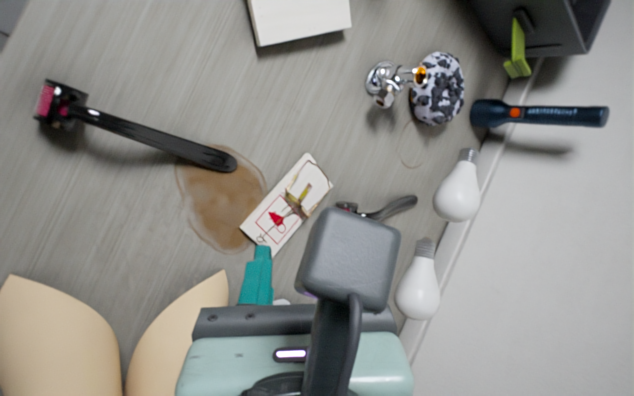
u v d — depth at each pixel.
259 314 0.173
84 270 0.268
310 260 0.093
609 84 0.456
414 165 0.459
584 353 0.382
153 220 0.288
